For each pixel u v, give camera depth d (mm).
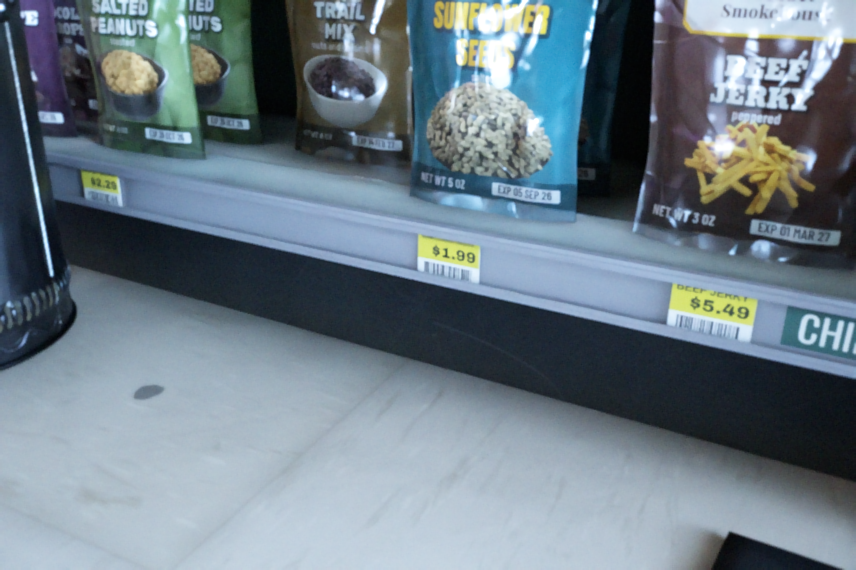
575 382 506
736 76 399
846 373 378
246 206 543
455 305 532
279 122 778
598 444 469
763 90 392
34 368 546
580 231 468
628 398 490
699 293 403
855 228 407
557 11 436
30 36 660
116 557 374
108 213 682
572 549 384
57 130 694
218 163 614
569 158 471
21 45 532
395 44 572
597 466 448
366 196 532
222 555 376
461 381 538
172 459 449
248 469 441
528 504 416
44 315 569
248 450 458
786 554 375
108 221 686
